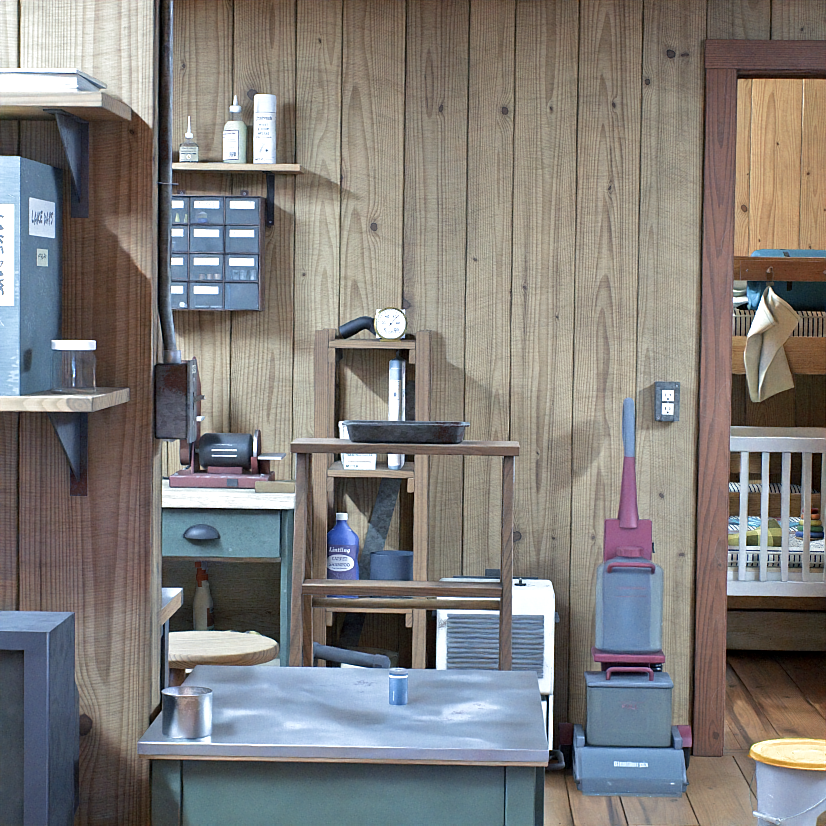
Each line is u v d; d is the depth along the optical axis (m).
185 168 6.049
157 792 2.704
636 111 6.173
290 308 6.234
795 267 7.809
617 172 6.184
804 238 9.849
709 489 6.208
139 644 2.911
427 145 6.196
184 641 4.443
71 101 2.649
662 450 6.224
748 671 7.693
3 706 2.506
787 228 9.848
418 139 6.196
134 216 2.880
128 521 2.903
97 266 2.886
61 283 2.872
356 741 2.706
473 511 6.251
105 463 2.900
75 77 2.662
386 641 6.280
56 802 2.547
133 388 2.893
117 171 2.878
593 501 6.239
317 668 3.229
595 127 6.179
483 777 2.696
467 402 6.234
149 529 2.902
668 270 6.195
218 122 6.211
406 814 2.701
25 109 2.700
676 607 6.248
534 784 2.690
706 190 6.161
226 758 2.684
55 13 2.869
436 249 6.212
